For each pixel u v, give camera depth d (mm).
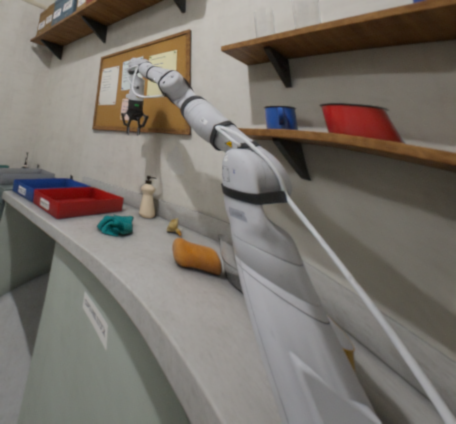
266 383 555
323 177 814
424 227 734
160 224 1067
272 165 501
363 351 753
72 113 2063
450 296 725
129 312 615
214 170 1051
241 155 518
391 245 751
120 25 1868
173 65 1349
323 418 433
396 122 765
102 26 1964
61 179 1604
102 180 1565
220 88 1127
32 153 2415
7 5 2511
